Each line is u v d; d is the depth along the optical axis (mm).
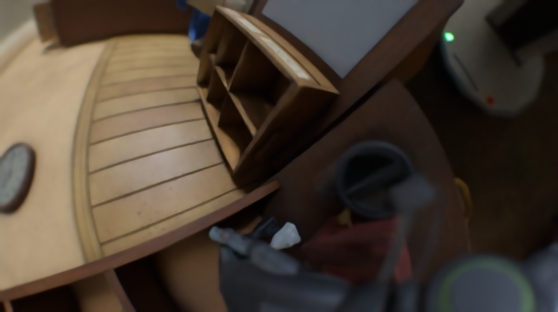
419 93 525
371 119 135
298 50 291
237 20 218
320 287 72
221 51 311
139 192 261
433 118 498
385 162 114
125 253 96
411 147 109
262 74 318
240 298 81
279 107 192
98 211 170
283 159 433
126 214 217
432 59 370
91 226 140
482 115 249
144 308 78
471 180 346
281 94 359
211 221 186
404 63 202
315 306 61
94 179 190
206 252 270
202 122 468
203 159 407
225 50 315
